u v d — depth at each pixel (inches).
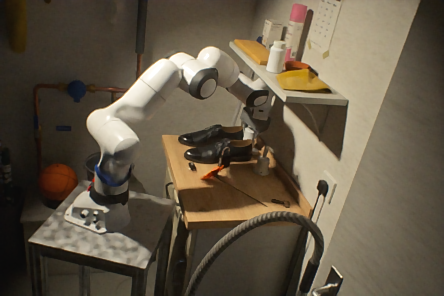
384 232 35.02
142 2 74.44
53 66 79.41
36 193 87.75
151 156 94.75
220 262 62.87
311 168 61.24
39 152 84.73
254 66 59.77
